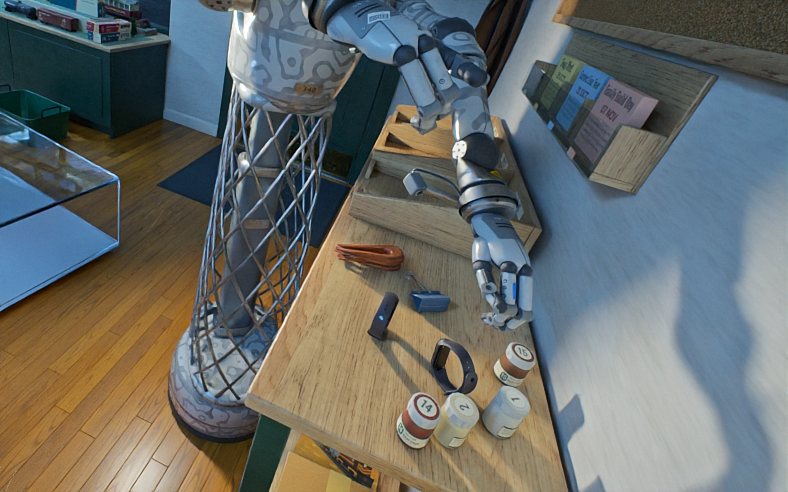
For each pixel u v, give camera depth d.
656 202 0.486
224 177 0.994
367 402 0.475
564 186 0.748
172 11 2.849
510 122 1.299
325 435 0.437
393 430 0.452
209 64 2.917
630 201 0.536
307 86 0.784
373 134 2.705
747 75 0.418
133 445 1.181
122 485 1.093
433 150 1.231
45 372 1.309
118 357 1.406
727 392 0.323
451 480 0.418
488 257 0.420
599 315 0.515
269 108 0.842
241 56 0.834
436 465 0.428
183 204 2.269
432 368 0.525
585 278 0.575
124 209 2.119
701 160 0.439
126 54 2.587
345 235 0.763
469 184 0.481
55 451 1.127
